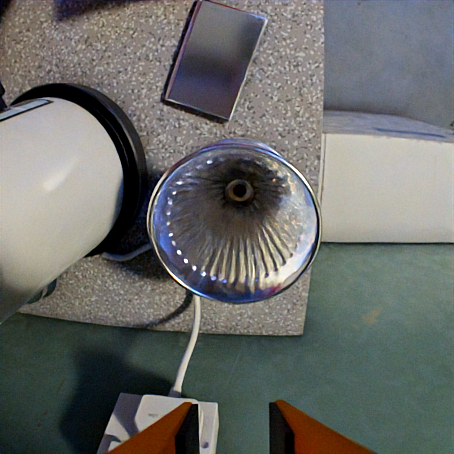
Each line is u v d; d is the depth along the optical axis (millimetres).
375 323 389
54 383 300
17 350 338
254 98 278
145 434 55
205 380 319
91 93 262
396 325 381
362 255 555
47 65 273
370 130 587
